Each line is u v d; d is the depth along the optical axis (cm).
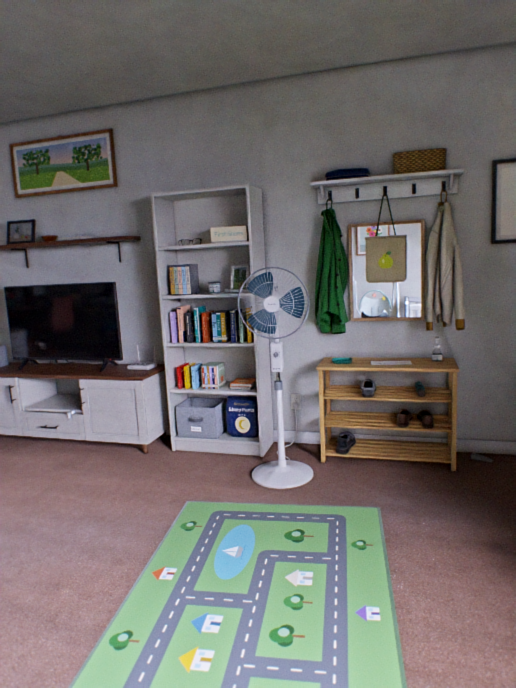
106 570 208.6
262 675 150.5
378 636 163.8
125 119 341.9
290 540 223.8
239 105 318.3
